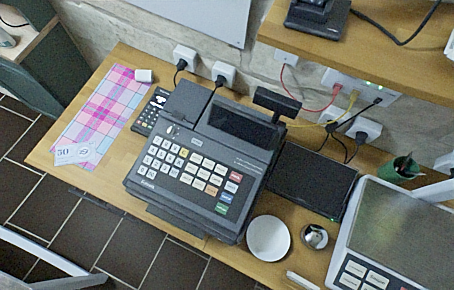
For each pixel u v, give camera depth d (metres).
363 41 0.565
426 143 0.961
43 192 1.909
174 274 1.732
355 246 0.831
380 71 0.539
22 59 1.236
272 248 0.938
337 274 0.857
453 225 0.859
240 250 0.939
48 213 1.860
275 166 0.996
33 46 1.256
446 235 0.849
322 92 0.963
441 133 0.900
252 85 1.092
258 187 0.857
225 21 0.853
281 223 0.954
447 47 0.533
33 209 1.869
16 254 1.774
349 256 0.850
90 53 1.511
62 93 1.511
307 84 0.955
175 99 0.933
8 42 1.197
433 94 0.523
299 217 0.980
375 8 0.594
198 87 0.951
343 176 0.961
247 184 0.859
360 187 0.938
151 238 1.806
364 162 1.056
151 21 1.040
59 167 1.038
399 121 0.923
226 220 0.846
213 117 0.876
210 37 0.969
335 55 0.553
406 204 0.877
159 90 1.106
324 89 0.940
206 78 1.188
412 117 0.884
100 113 1.118
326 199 0.966
